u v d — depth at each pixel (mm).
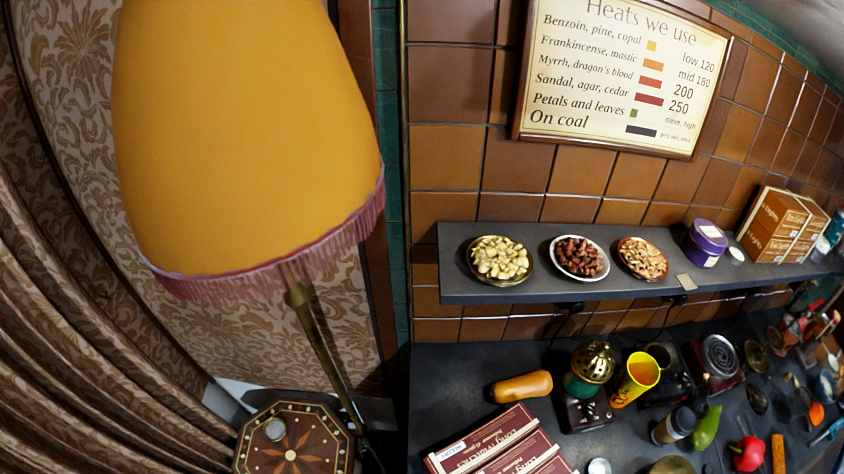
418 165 429
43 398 267
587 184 443
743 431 463
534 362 685
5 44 169
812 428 390
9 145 252
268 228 197
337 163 222
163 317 733
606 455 510
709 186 430
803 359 542
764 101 306
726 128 353
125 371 563
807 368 519
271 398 1086
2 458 153
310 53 183
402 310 669
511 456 482
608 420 535
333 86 209
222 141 162
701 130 352
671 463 409
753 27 245
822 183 382
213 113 154
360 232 263
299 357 832
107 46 275
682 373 541
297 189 199
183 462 639
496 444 500
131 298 652
